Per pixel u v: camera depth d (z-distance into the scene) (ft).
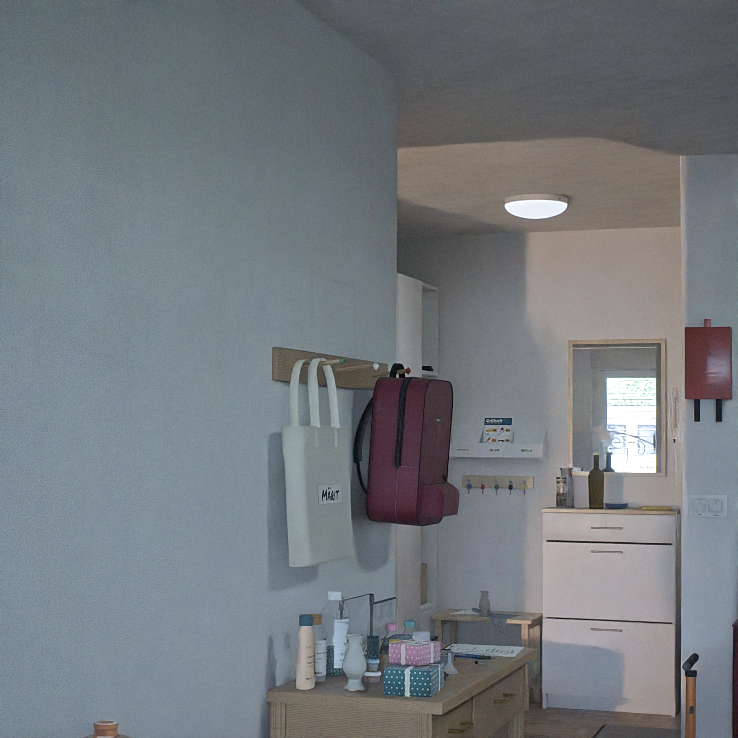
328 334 12.468
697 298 18.010
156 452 9.523
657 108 15.557
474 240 25.340
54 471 8.351
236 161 10.734
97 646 8.782
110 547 8.945
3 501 7.862
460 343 25.342
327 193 12.475
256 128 11.080
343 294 12.820
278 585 11.400
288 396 11.627
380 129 13.797
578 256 24.702
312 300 12.129
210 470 10.279
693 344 17.853
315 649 11.354
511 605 24.819
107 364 8.934
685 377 17.868
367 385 13.213
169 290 9.716
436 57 13.561
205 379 10.217
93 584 8.747
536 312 24.907
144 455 9.368
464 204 22.080
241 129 10.822
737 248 17.871
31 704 8.092
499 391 25.065
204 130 10.233
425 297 25.484
